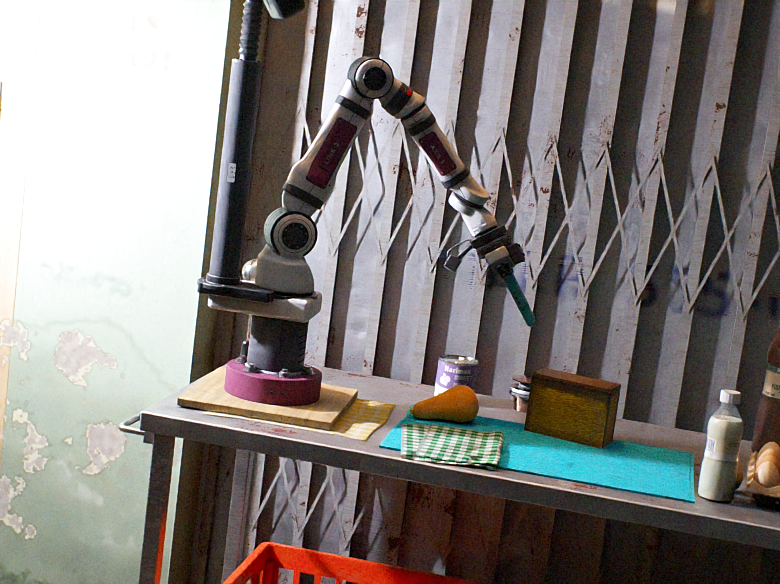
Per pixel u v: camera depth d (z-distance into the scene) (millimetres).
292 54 3040
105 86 2988
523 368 2998
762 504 2340
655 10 2871
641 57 2889
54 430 3115
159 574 2512
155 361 3044
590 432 2565
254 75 2464
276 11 2438
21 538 3166
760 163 2867
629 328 2941
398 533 3104
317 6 2991
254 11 2451
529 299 2977
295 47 3037
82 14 2978
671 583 3015
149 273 3021
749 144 2867
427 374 3069
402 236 3041
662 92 2866
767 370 2659
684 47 2869
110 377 3071
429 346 3060
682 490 2361
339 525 3128
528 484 2309
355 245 3065
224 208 2497
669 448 2641
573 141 2939
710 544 2987
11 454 3145
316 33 3014
